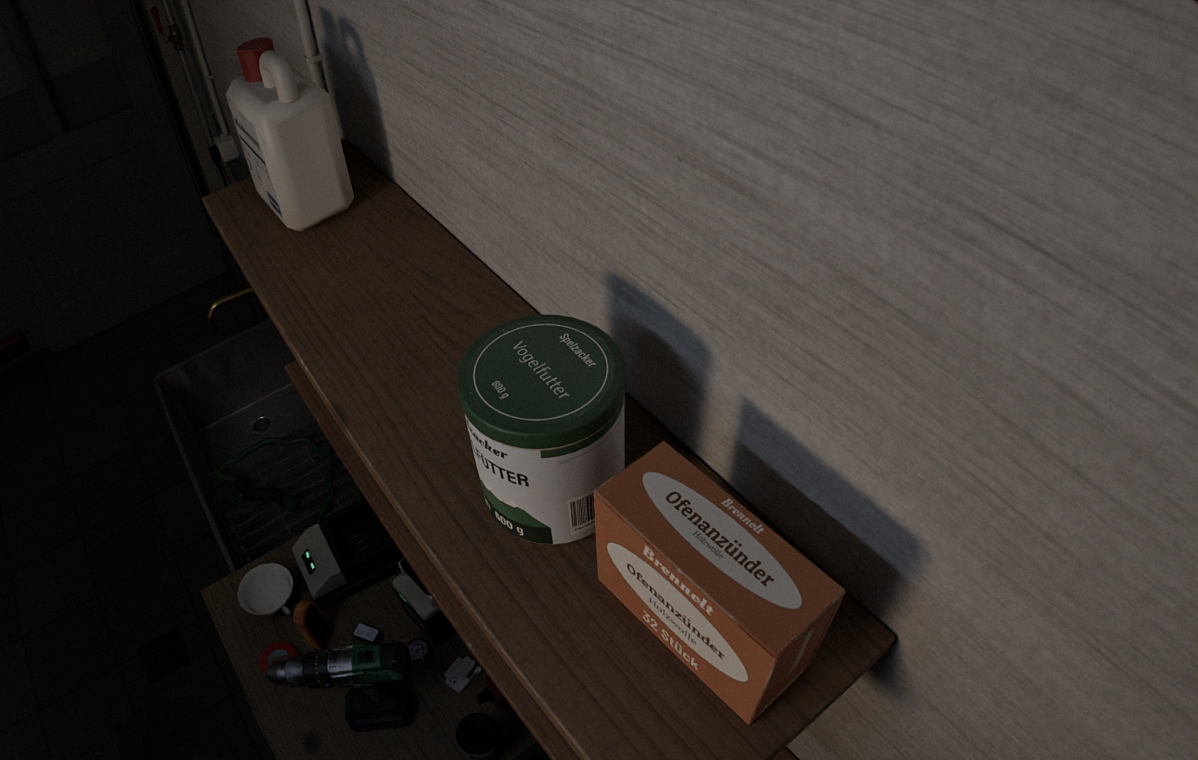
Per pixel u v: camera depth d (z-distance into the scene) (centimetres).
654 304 57.0
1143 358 27.3
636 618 51.7
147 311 327.3
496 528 57.2
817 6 32.8
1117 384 28.8
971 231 31.9
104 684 200.4
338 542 138.9
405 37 71.5
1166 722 32.9
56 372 299.3
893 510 44.9
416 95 75.8
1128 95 23.4
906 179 33.6
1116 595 33.0
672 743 45.2
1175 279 24.8
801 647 41.3
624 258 57.5
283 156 78.2
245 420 223.4
